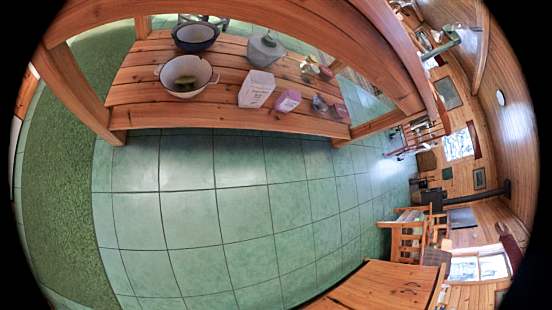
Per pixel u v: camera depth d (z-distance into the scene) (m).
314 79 1.045
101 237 0.386
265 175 0.930
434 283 0.413
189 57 0.515
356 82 1.949
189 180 0.721
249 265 0.760
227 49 0.740
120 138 0.507
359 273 0.980
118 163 0.533
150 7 0.097
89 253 0.296
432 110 0.455
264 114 0.759
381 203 1.562
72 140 0.337
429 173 2.882
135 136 0.605
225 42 0.748
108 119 0.373
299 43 1.493
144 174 0.606
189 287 0.570
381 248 1.445
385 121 0.818
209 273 0.648
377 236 1.421
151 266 0.507
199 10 0.149
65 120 0.285
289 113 0.839
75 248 0.232
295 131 0.832
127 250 0.461
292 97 0.677
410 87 0.396
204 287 0.609
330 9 0.172
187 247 0.636
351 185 1.306
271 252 0.839
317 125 0.927
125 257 0.440
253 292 0.722
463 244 0.802
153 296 0.445
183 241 0.634
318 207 1.070
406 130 1.551
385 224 1.329
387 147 1.978
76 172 0.349
